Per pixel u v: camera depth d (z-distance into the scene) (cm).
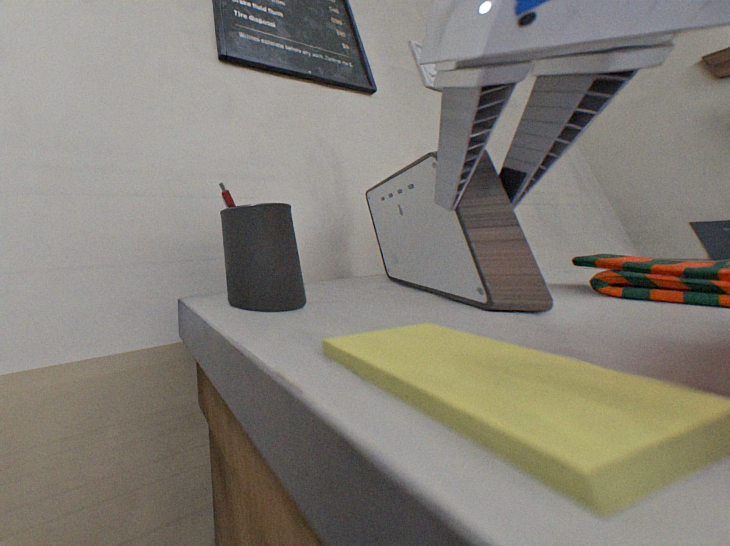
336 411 7.9
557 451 5.2
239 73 41.9
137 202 29.7
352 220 40.4
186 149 34.1
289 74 45.6
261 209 22.1
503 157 65.1
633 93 77.1
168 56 37.9
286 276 20.5
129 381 24.2
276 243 21.2
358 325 15.7
